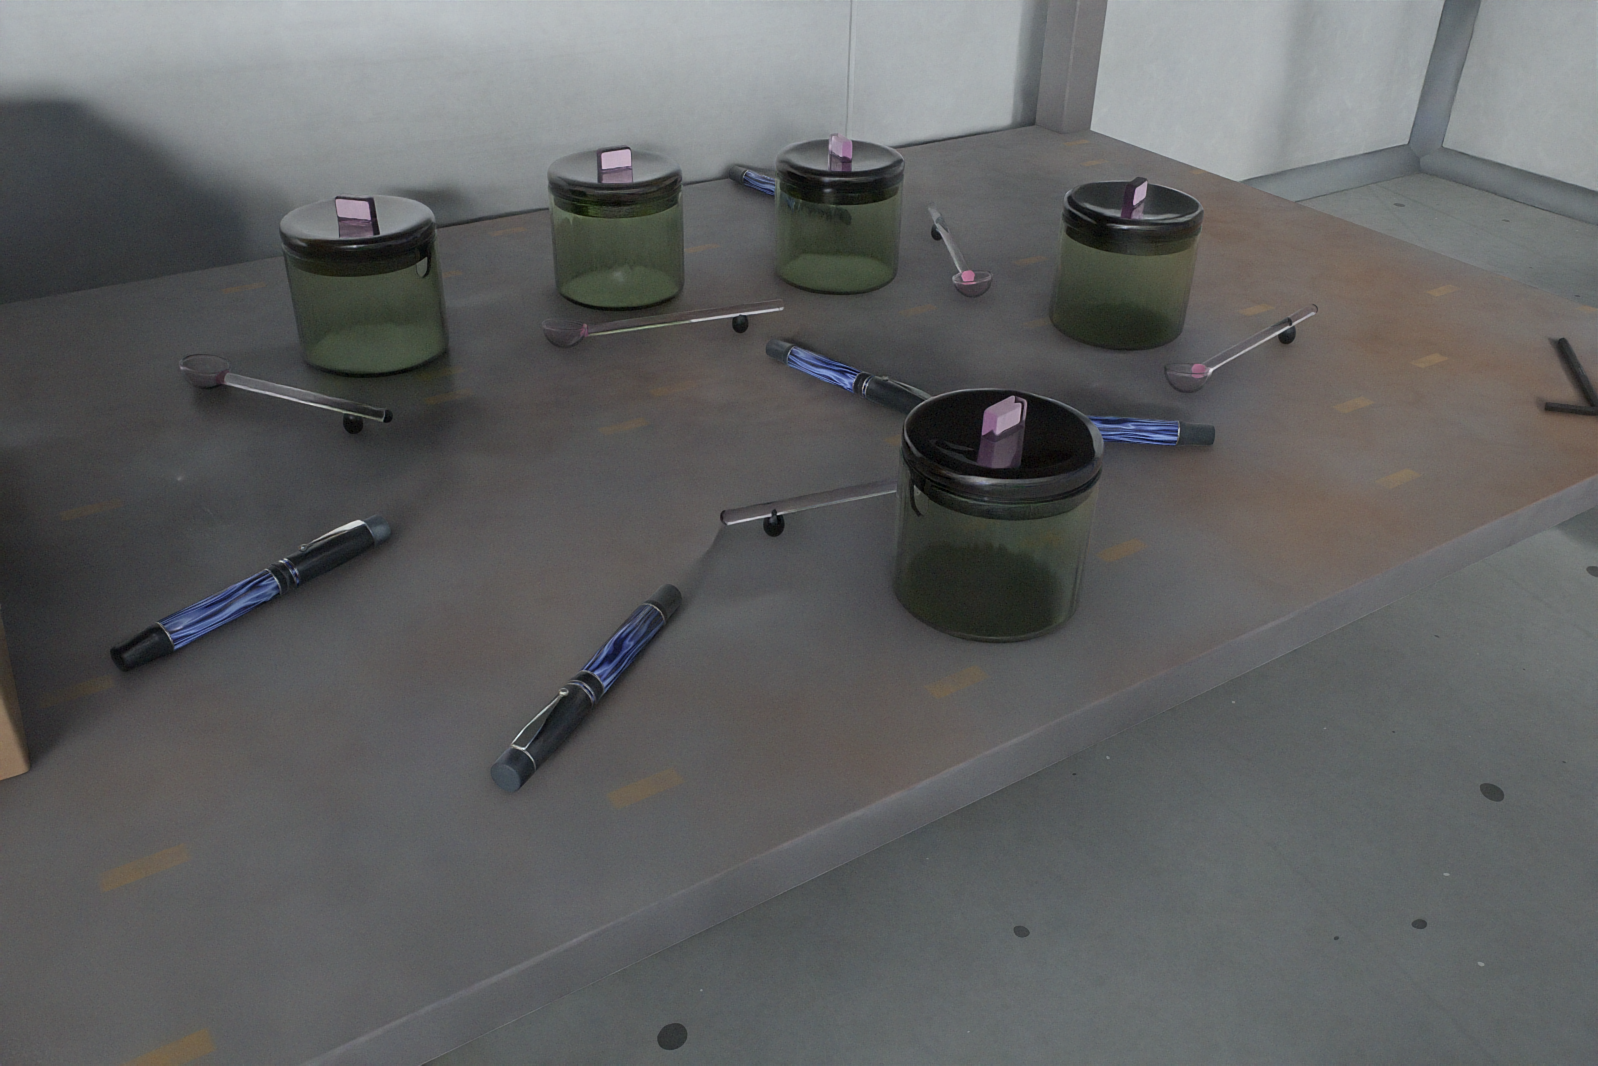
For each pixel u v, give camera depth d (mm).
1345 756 832
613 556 669
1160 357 886
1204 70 1581
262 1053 425
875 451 768
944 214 1114
